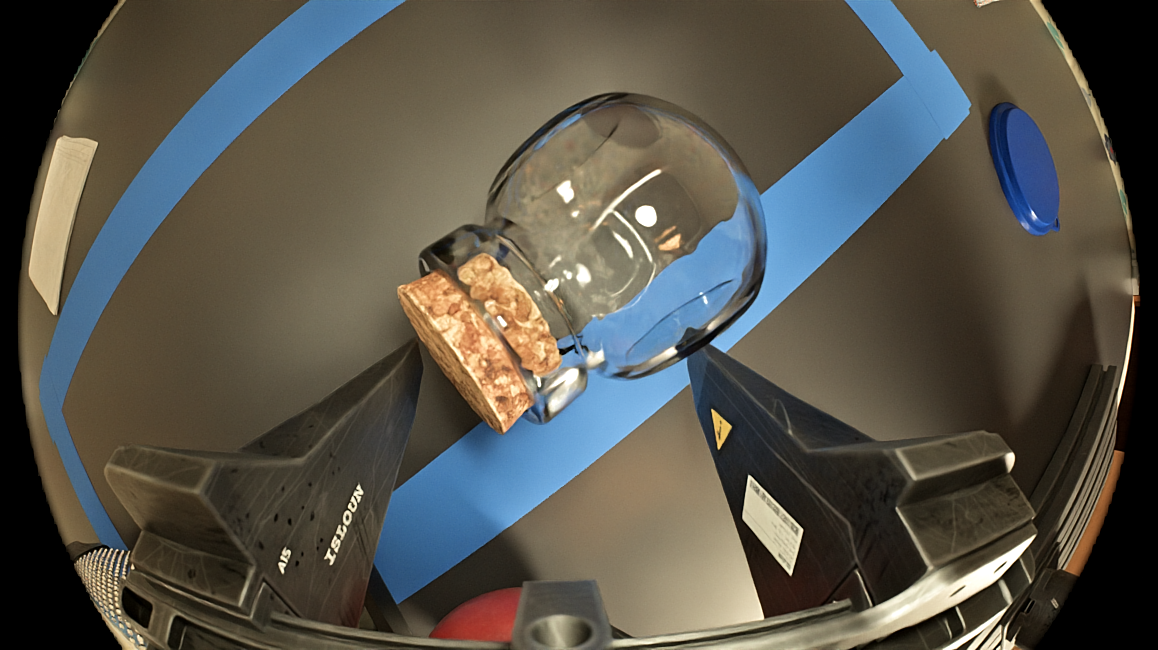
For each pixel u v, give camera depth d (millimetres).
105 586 81
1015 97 194
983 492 51
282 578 59
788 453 80
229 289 160
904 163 183
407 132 166
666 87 174
